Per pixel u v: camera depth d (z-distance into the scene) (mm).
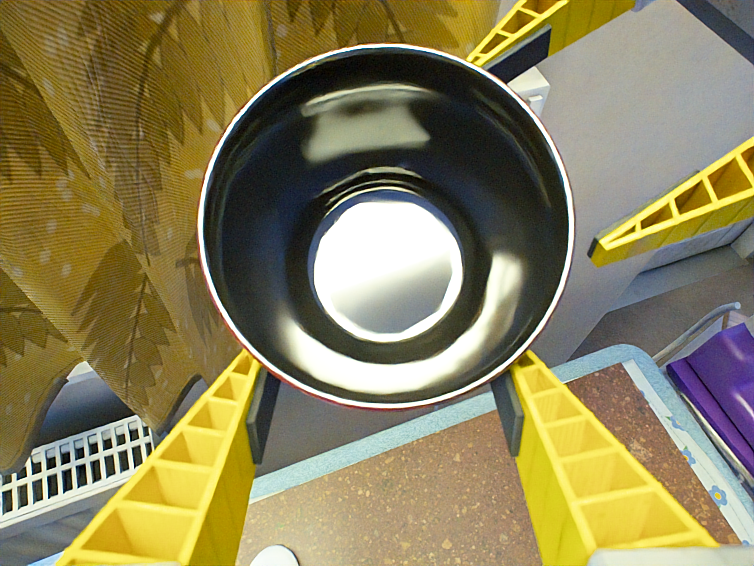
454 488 469
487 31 270
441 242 179
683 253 1692
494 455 486
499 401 131
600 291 968
